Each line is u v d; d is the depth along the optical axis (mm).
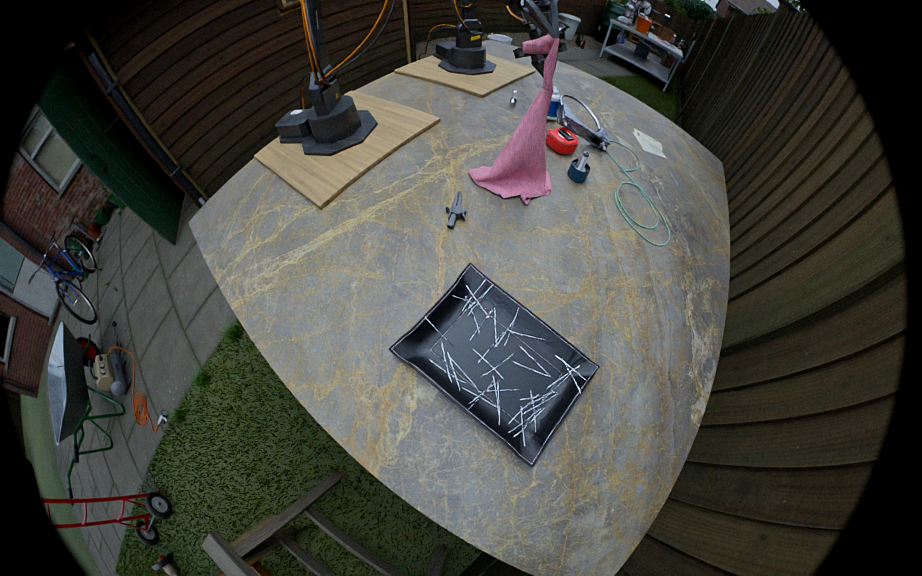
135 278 1312
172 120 895
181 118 952
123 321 1157
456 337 401
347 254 458
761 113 478
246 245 469
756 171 518
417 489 319
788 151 318
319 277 440
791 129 285
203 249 468
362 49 1760
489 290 420
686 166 621
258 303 420
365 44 1739
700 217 530
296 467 935
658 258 469
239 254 461
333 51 1568
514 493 316
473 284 427
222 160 1464
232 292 428
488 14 2729
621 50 2912
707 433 385
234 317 1218
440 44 757
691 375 373
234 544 375
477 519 301
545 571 257
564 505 304
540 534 287
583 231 485
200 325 1190
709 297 436
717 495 245
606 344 401
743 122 640
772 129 404
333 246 464
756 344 363
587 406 363
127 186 853
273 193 524
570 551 270
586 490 311
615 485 310
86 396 579
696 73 1840
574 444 342
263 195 523
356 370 383
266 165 550
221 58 900
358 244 466
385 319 414
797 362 212
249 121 1455
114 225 1618
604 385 375
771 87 365
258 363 1099
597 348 398
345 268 447
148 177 1091
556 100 571
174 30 461
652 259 467
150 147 832
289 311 416
